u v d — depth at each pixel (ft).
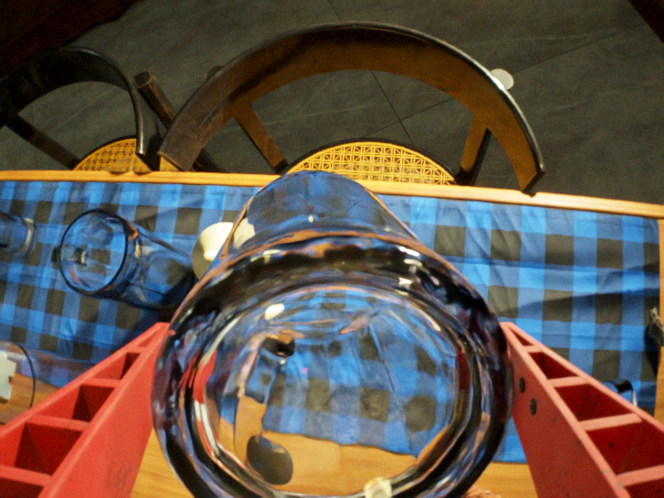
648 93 4.205
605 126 4.208
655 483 0.200
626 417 0.253
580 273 1.609
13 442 0.243
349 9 5.006
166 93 5.134
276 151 2.812
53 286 1.959
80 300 1.918
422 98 4.590
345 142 2.969
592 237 1.631
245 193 1.902
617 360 1.509
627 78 4.283
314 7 5.092
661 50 4.290
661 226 1.591
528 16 4.638
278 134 4.751
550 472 0.271
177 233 1.911
